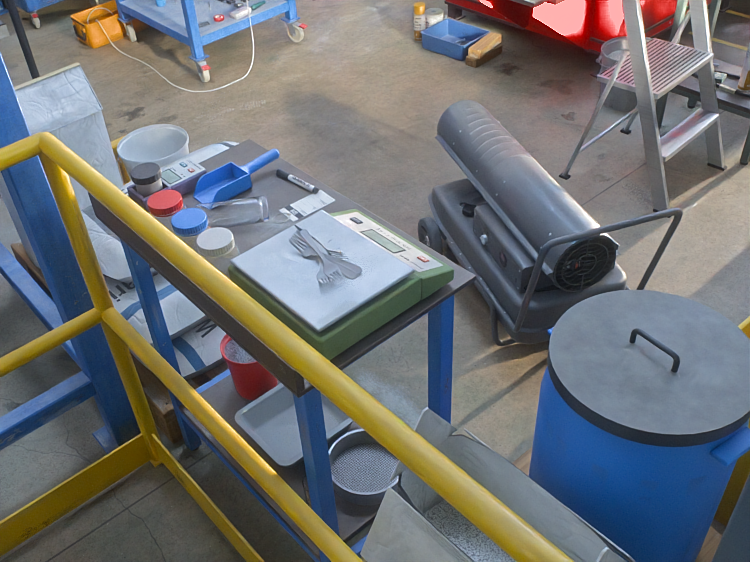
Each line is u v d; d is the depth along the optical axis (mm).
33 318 3037
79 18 4927
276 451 2169
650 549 1654
